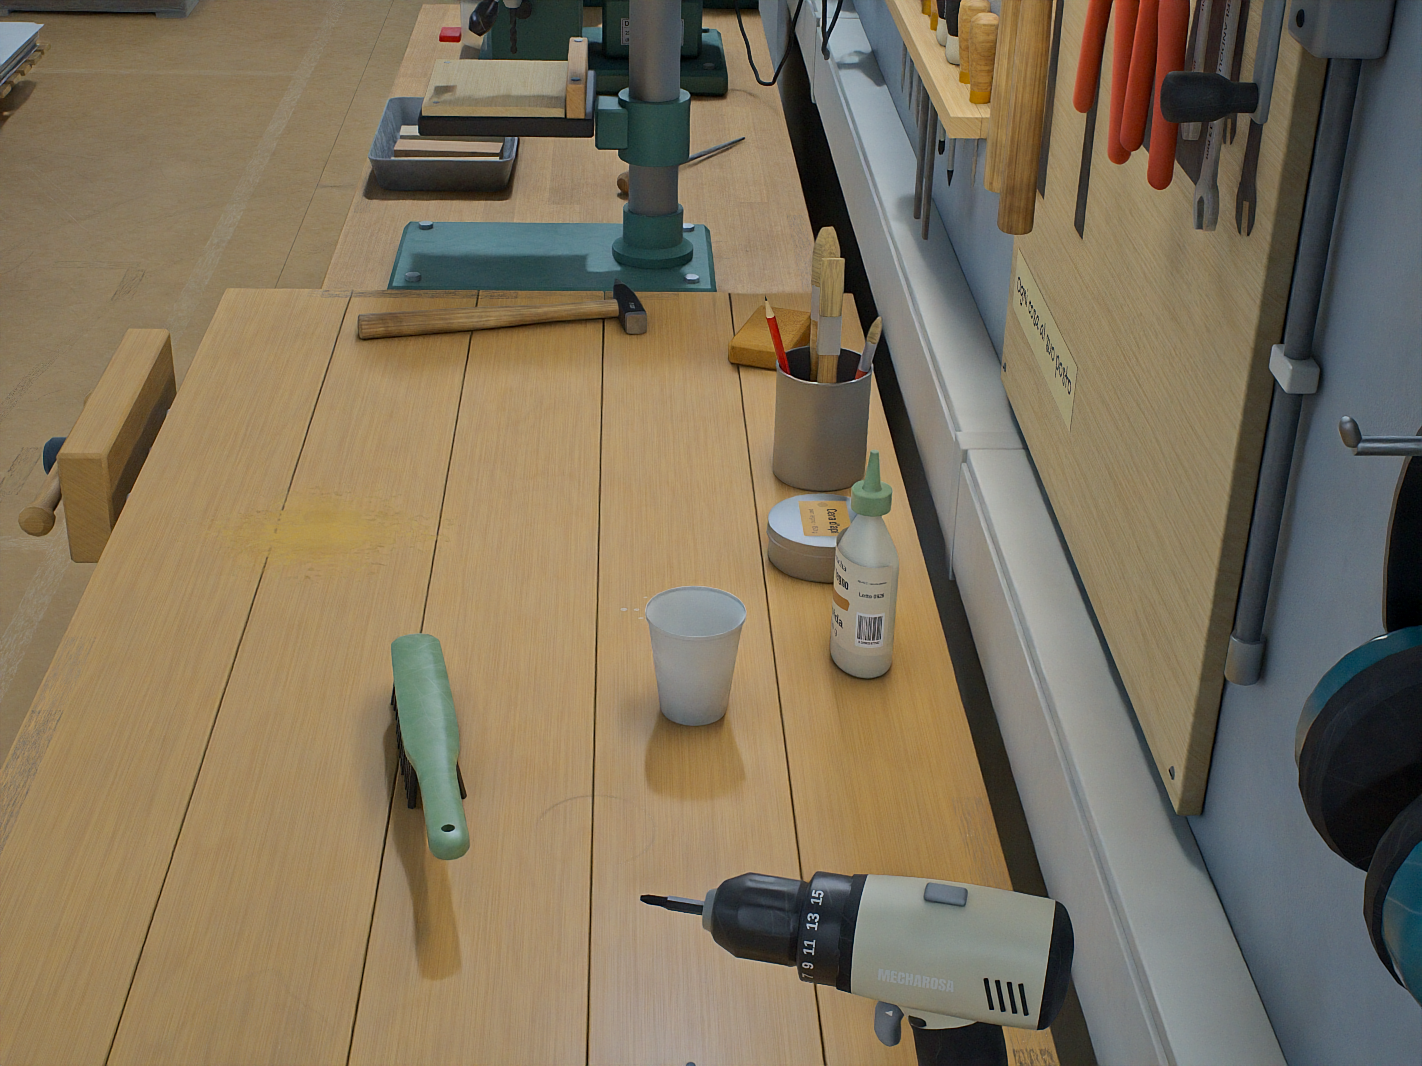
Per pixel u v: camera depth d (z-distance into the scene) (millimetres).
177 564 1660
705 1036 1183
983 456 1623
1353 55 887
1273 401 1043
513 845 1339
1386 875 574
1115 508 1309
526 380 2002
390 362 2032
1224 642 1110
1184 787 1155
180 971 1222
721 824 1365
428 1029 1183
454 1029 1183
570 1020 1192
